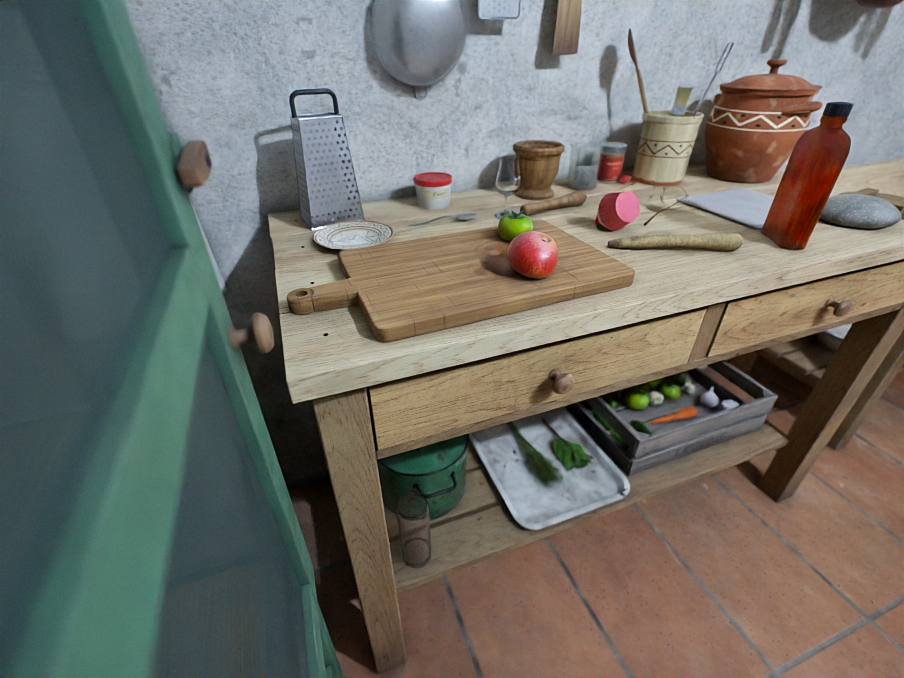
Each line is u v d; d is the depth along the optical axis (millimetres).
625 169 1193
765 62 1172
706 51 1096
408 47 867
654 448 1099
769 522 1249
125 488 137
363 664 974
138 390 168
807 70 1233
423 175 938
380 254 680
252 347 1075
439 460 954
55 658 94
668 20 1020
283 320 562
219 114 812
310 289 584
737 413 1159
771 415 1606
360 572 733
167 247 279
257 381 1128
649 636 1013
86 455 141
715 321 723
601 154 1069
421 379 561
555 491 1092
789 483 1250
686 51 1075
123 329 190
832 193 995
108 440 147
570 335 576
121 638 118
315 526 1256
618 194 774
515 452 1198
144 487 150
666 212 898
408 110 923
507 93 979
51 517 119
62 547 115
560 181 1110
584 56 992
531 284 589
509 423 1278
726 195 968
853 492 1329
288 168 899
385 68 868
